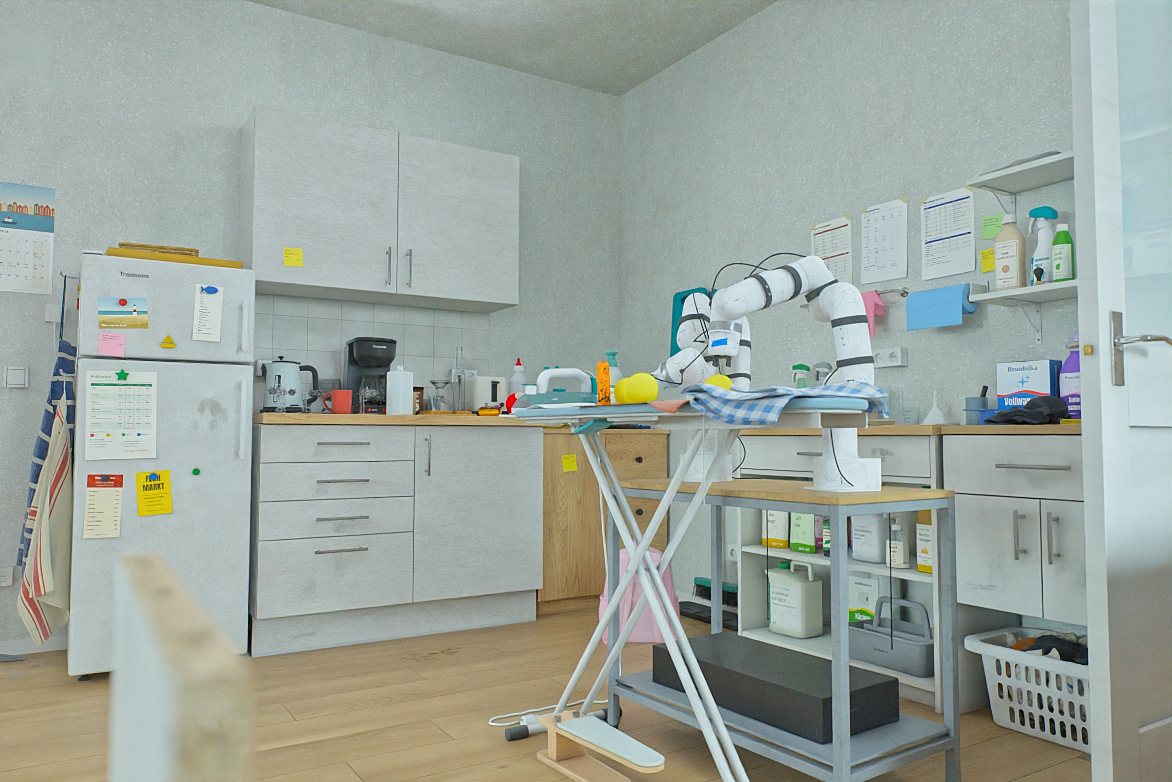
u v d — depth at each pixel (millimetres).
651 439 4222
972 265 2879
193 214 3579
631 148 4667
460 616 3589
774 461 3133
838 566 1744
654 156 4480
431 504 3475
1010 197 2771
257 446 3172
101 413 2826
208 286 3014
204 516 2980
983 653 2401
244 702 193
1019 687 2344
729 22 3923
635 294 4592
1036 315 2685
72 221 3343
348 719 2462
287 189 3467
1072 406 2475
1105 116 1711
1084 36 1702
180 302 2970
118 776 323
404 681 2842
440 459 3504
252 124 3458
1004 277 2667
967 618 2551
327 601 3235
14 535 3198
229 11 3692
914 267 3083
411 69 4130
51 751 2210
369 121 4006
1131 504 1697
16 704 2594
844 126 3382
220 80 3660
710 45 4112
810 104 3542
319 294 3726
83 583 2778
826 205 3451
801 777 2049
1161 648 1763
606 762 2140
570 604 3969
